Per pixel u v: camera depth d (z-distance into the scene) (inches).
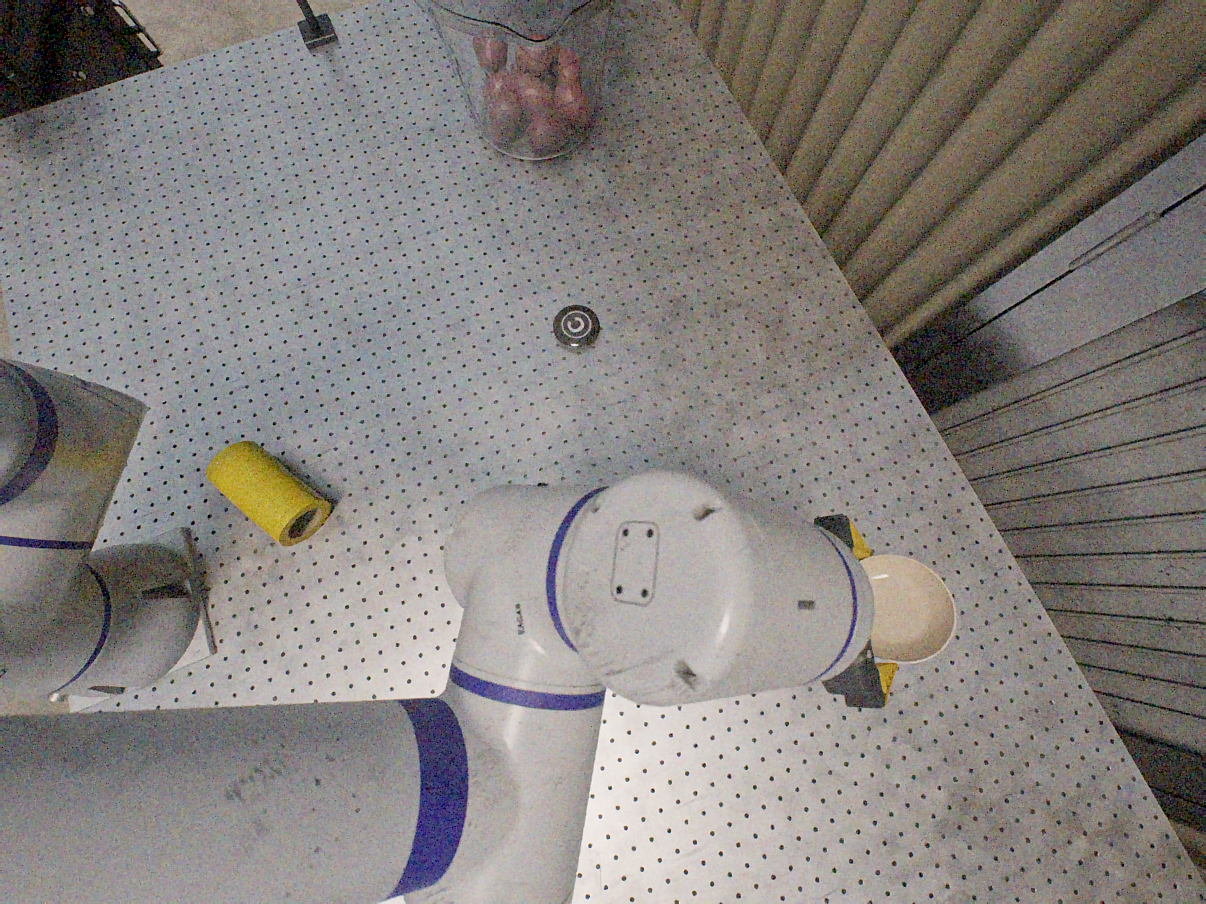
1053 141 21.86
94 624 21.70
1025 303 25.79
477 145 34.48
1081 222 21.90
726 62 39.93
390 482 28.85
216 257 32.22
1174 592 25.20
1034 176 23.44
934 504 28.88
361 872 7.88
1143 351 22.21
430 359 30.68
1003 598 27.67
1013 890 24.34
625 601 8.12
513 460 29.24
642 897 24.15
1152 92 18.53
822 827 24.94
